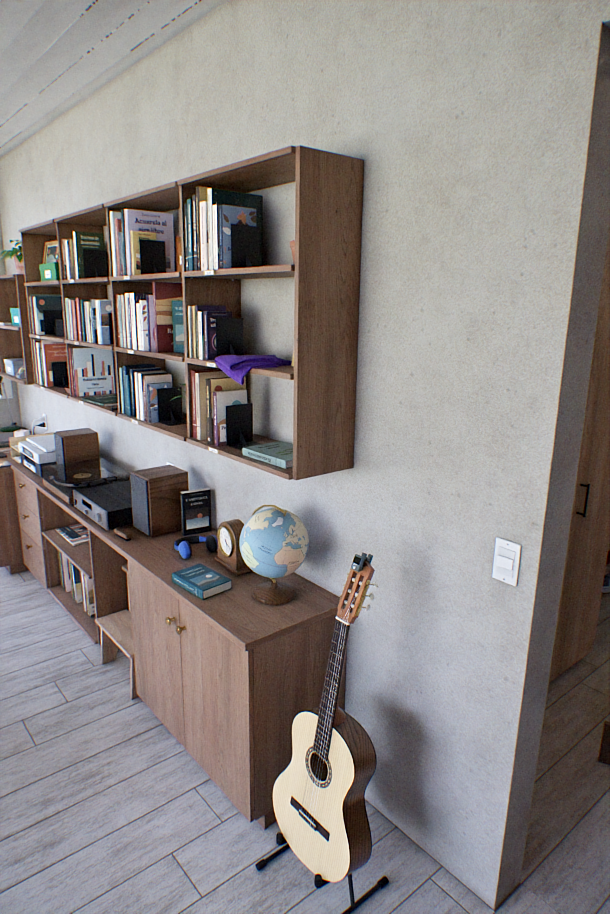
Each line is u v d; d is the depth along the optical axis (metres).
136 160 2.896
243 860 2.003
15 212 4.500
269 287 2.240
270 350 2.294
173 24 2.365
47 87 3.073
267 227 2.196
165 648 2.405
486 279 1.538
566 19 1.289
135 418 2.745
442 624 1.831
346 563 2.137
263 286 2.268
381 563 1.999
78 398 3.290
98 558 3.033
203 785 2.318
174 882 1.921
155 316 2.447
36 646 3.236
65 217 3.005
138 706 2.769
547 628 1.659
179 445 2.993
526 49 1.366
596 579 2.961
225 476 2.694
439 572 1.809
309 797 1.849
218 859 2.005
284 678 2.024
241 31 2.141
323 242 1.754
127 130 2.922
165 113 2.626
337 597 2.187
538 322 1.447
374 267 1.826
